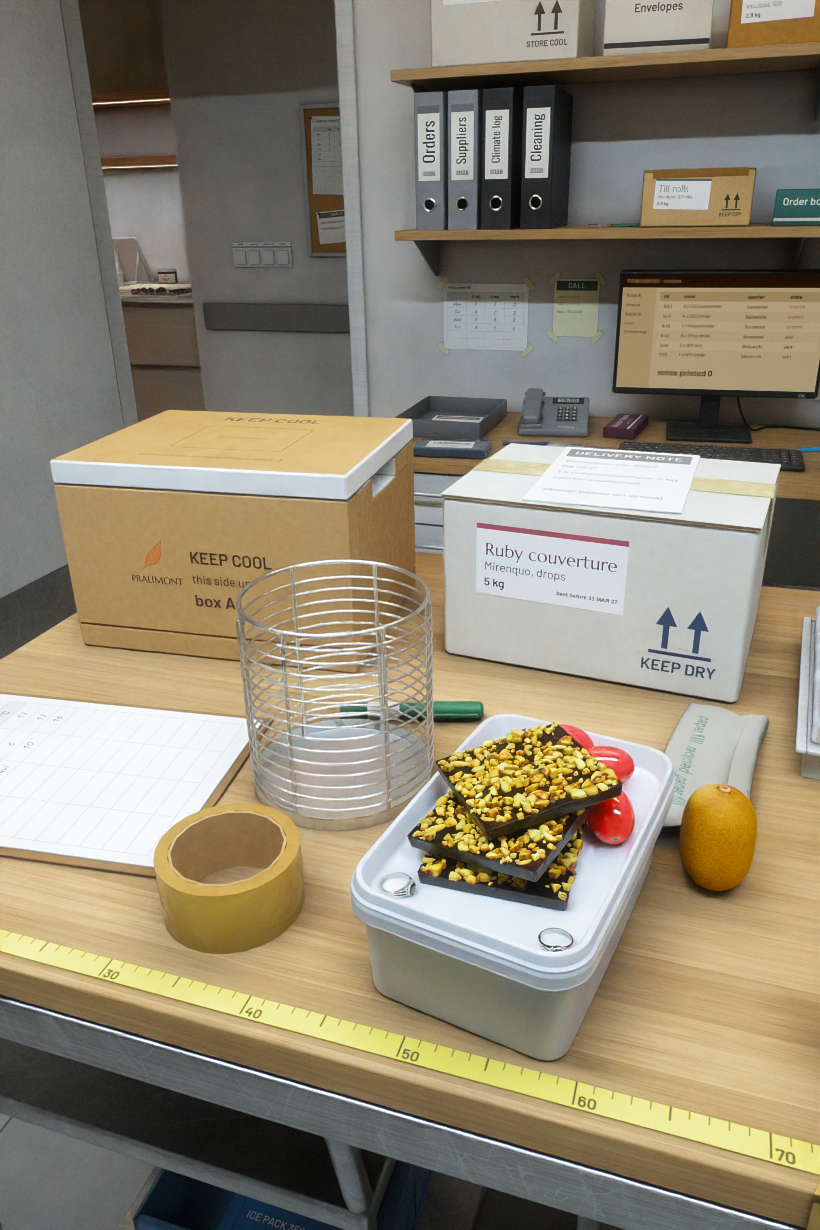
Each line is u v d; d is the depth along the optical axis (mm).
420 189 2374
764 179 2375
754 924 609
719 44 2291
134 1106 779
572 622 901
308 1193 708
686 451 2268
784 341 2366
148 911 632
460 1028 537
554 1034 504
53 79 2779
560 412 2584
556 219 2385
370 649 983
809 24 2001
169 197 5378
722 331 2393
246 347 4352
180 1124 763
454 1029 537
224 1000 559
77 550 966
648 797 624
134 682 936
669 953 587
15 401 2799
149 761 794
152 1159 750
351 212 2729
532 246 2619
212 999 559
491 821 539
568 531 866
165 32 3892
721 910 622
